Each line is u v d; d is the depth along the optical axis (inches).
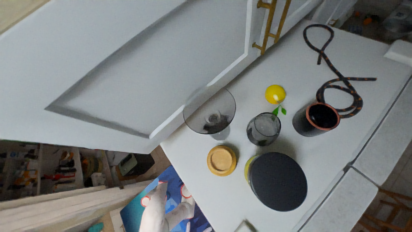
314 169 11.15
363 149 10.92
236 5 7.63
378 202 50.09
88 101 5.65
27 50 3.27
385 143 10.55
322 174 10.81
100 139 7.22
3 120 3.81
